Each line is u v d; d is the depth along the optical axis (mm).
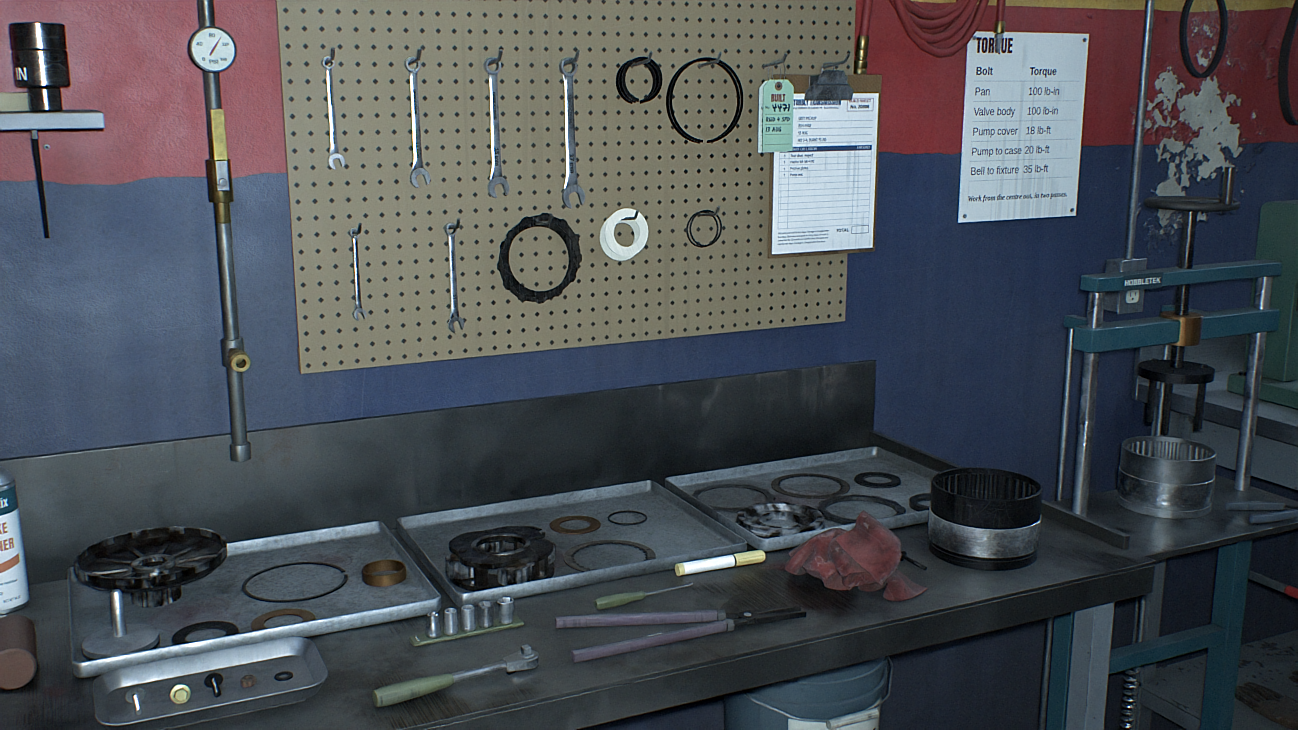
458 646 1522
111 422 1819
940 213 2396
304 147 1838
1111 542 1850
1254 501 2229
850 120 2223
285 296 1891
